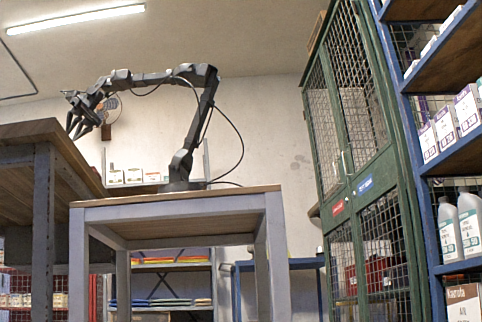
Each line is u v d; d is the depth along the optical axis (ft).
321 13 7.551
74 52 12.354
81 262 3.186
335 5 6.012
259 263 4.030
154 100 14.004
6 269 12.713
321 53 7.136
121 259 4.562
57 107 15.037
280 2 9.586
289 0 9.465
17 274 12.500
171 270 12.437
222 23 10.675
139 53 12.317
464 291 3.620
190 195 2.977
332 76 6.857
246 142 12.829
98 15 10.438
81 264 3.183
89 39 11.706
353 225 6.468
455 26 3.242
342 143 6.679
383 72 4.933
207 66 3.680
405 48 6.009
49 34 11.492
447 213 3.920
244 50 11.806
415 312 4.403
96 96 4.387
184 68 3.791
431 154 4.134
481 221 3.383
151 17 10.646
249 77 13.175
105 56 12.531
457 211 3.843
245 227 3.903
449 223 3.880
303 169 12.147
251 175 12.600
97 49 12.182
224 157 12.954
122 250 4.567
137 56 12.477
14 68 13.216
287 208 12.095
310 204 11.905
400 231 6.964
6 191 4.623
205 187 12.162
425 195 4.287
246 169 12.680
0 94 14.857
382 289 5.966
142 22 10.873
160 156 13.577
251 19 10.385
